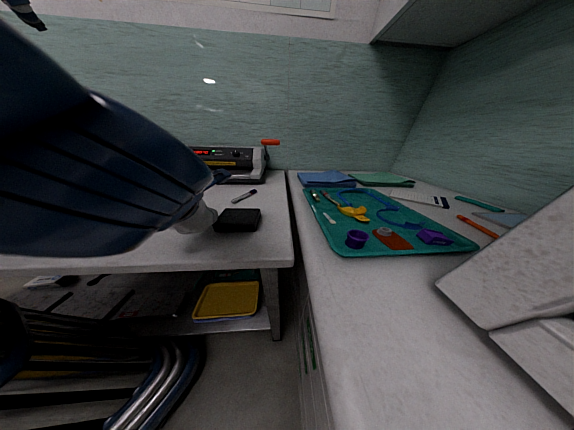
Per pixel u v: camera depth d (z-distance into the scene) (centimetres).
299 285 46.8
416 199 45.7
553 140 35.9
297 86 61.8
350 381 11.3
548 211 9.6
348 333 14.1
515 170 41.8
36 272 20.4
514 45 41.8
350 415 10.0
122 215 5.6
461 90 54.1
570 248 8.9
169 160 6.2
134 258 21.6
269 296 37.1
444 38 51.3
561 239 9.2
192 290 71.0
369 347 13.2
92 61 53.6
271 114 67.5
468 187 52.3
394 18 43.7
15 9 22.1
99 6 46.7
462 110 53.8
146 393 44.6
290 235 28.0
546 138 36.9
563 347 9.1
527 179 39.7
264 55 55.5
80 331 40.1
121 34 50.2
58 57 52.5
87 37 50.1
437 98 62.4
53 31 48.9
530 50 39.1
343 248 24.6
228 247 24.4
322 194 46.8
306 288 33.6
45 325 35.0
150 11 47.9
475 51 50.1
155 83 58.4
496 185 45.5
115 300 62.7
